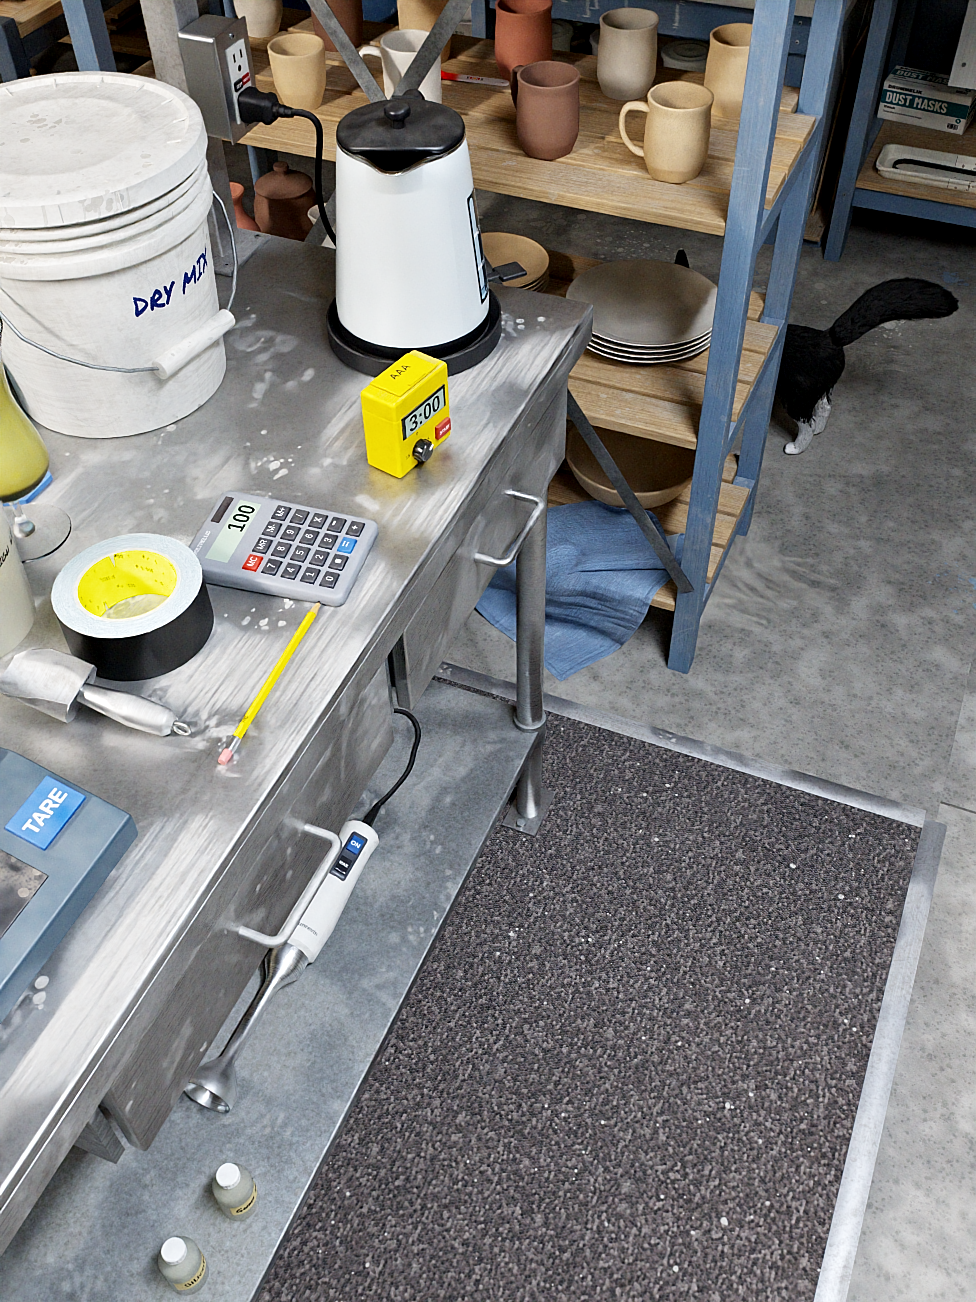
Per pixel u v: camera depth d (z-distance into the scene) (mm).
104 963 809
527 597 1594
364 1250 1534
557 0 2888
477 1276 1512
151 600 1034
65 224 997
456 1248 1534
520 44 1787
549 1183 1585
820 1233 1539
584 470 2233
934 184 2876
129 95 1121
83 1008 788
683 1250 1529
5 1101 748
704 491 1862
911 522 2417
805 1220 1550
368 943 1569
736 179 1506
